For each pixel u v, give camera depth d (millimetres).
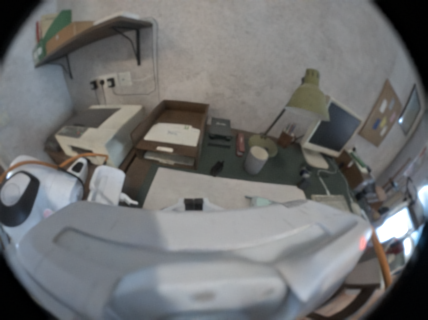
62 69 447
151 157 496
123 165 496
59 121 589
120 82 589
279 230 53
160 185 424
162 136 493
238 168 526
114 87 618
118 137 442
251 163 471
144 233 50
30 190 71
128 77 570
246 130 773
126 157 530
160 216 68
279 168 553
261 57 465
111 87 579
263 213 74
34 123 349
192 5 316
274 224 60
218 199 415
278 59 453
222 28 393
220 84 594
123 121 473
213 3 305
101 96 657
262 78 539
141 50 472
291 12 264
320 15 214
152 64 532
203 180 463
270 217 68
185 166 494
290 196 444
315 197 426
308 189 477
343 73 375
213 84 598
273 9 280
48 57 203
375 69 233
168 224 61
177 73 568
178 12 341
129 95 661
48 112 458
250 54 465
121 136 462
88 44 380
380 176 828
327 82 452
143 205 362
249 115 699
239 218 70
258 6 287
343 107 374
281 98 593
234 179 483
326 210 58
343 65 345
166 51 484
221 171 504
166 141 481
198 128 569
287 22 309
